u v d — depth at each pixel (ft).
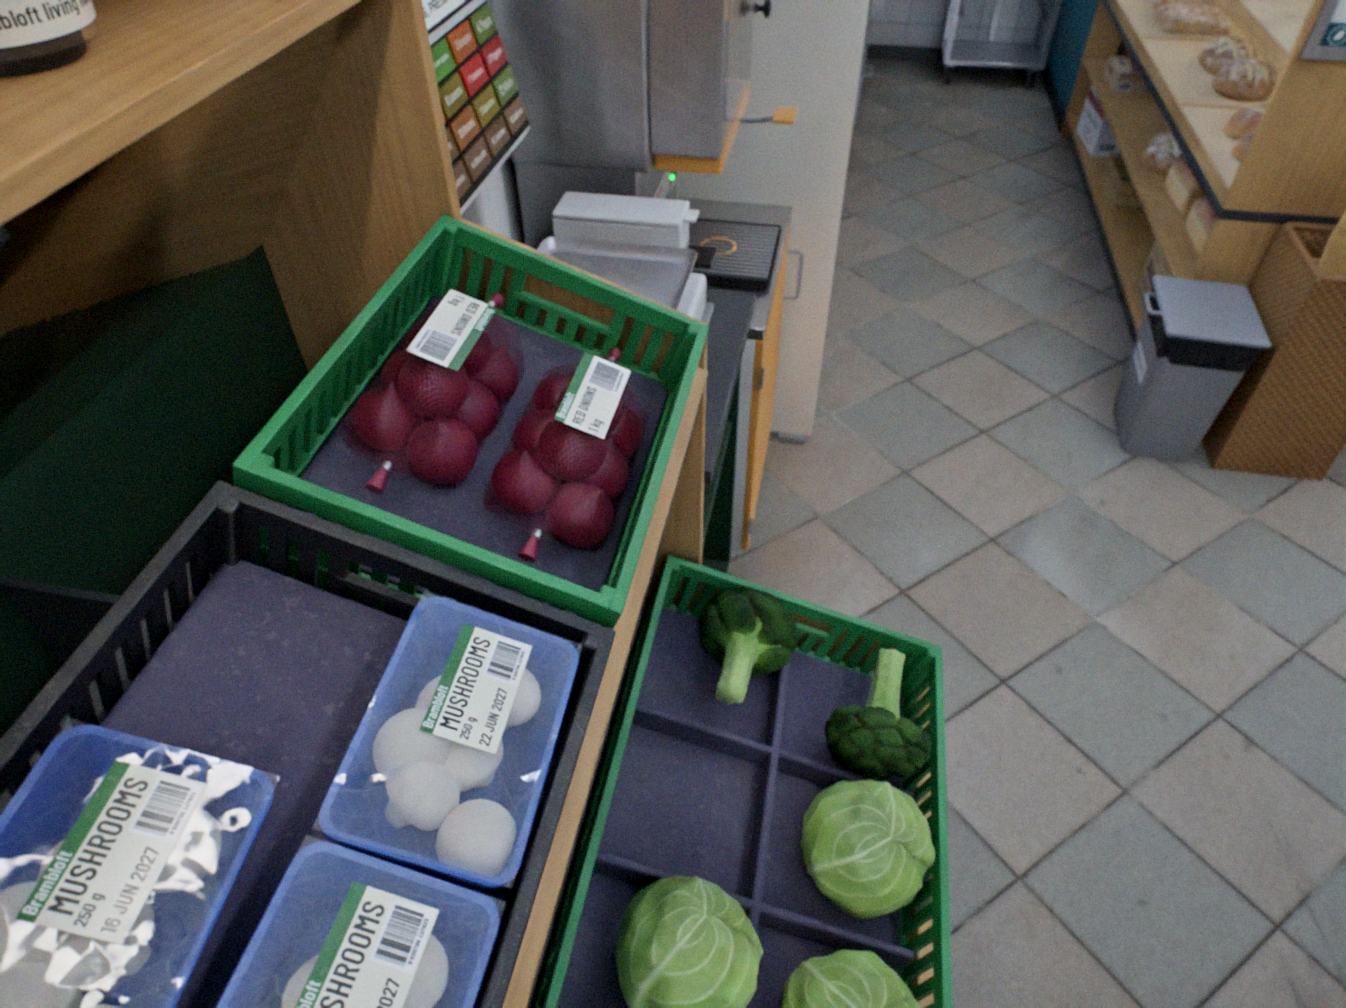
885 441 8.840
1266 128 7.344
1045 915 5.509
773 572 7.588
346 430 2.597
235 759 1.845
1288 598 7.335
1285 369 7.657
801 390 8.444
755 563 7.665
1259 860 5.749
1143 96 12.314
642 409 2.940
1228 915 5.500
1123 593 7.389
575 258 5.094
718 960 2.724
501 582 2.165
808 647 4.124
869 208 12.561
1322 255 7.079
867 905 3.155
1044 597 7.364
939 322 10.406
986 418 9.092
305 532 2.034
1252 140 7.448
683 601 4.070
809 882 3.395
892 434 8.918
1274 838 5.855
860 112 15.203
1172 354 7.766
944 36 16.496
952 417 9.109
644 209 5.088
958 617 7.219
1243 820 5.947
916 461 8.617
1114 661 6.891
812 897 3.359
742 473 6.708
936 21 16.557
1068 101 14.111
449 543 2.117
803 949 3.219
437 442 2.469
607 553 2.628
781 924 3.186
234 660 1.979
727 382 4.821
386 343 2.827
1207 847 5.814
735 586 3.912
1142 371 8.289
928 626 7.154
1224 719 6.516
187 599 2.044
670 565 3.859
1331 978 5.235
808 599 7.369
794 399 8.532
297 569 2.297
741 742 3.578
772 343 6.889
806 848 3.270
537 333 3.179
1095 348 9.995
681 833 3.389
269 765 1.860
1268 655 6.920
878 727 3.502
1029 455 8.667
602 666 2.038
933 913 3.173
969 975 5.263
